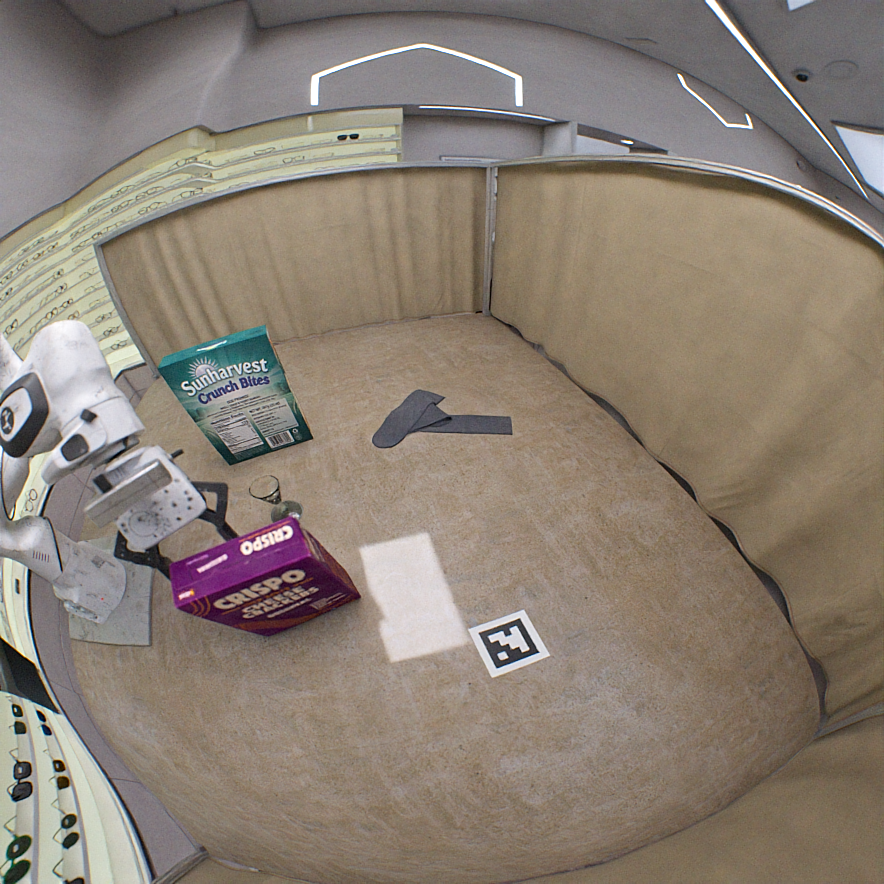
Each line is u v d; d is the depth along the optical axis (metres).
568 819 0.165
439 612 0.441
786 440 0.369
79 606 0.334
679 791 0.156
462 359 0.969
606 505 0.577
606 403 0.851
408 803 0.212
